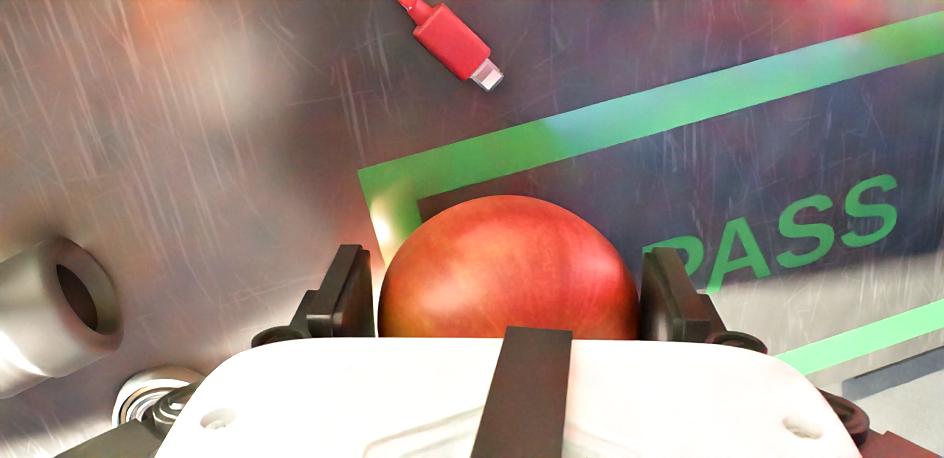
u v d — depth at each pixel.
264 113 0.202
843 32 0.228
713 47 0.221
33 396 0.222
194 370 0.230
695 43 0.219
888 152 0.250
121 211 0.205
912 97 0.243
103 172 0.199
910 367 1.622
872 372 1.606
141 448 0.136
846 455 0.102
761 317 0.269
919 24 0.232
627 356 0.122
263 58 0.196
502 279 0.173
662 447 0.101
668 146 0.232
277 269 0.222
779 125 0.237
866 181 0.253
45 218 0.201
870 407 1.648
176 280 0.216
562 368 0.116
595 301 0.178
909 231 0.267
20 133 0.190
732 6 0.217
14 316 0.178
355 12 0.196
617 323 0.183
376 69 0.203
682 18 0.215
